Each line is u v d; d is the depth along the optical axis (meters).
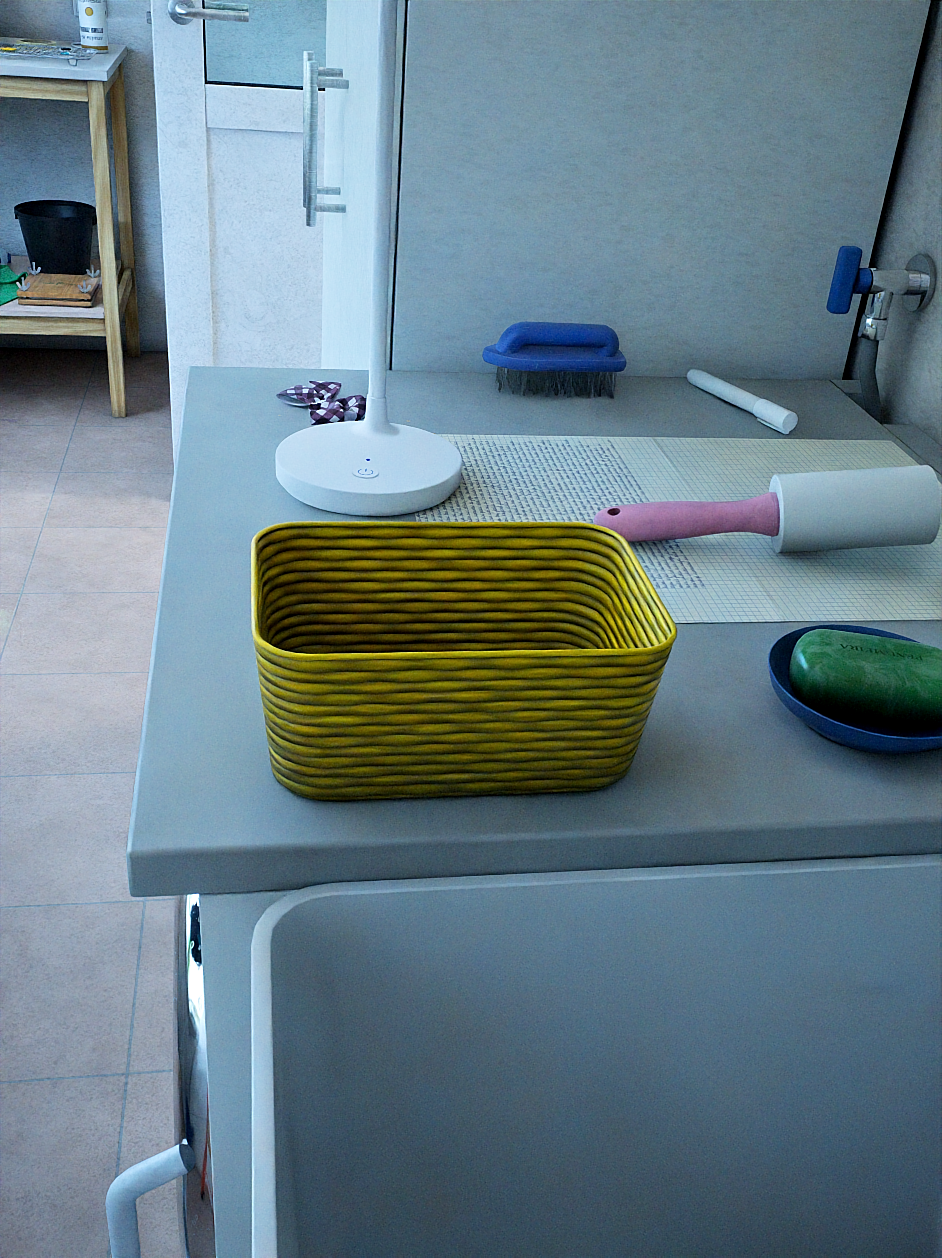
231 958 0.569
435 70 0.994
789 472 0.959
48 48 2.972
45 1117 1.427
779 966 0.611
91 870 1.786
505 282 1.090
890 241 1.117
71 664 2.246
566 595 0.664
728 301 1.131
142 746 0.596
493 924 0.569
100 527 2.725
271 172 2.537
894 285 1.051
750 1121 0.661
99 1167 1.377
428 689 0.534
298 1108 0.589
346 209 1.365
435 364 1.119
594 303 1.113
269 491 0.858
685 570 0.800
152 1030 1.546
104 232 3.045
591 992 0.599
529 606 0.664
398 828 0.557
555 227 1.073
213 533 0.796
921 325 1.067
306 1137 0.602
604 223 1.077
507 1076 0.616
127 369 3.612
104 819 1.884
